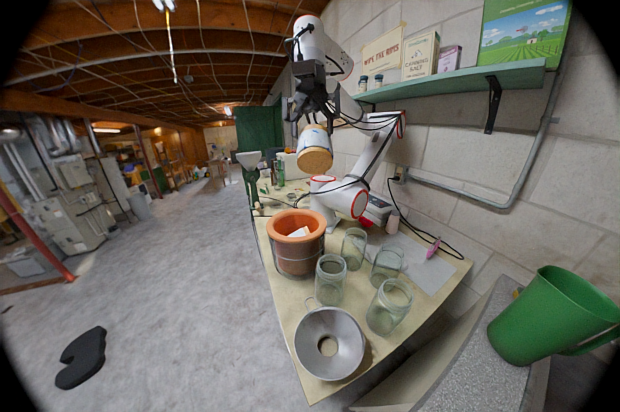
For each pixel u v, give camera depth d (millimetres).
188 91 2223
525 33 147
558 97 168
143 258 1564
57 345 506
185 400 542
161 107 2789
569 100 151
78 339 572
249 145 3095
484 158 374
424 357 449
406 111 594
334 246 583
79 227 1355
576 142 161
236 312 1112
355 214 534
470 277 469
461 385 163
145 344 754
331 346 276
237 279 1425
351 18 655
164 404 496
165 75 1496
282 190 1191
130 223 2395
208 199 3469
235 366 760
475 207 432
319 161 320
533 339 133
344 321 287
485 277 417
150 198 3347
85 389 397
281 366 787
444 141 485
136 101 2060
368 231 668
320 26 254
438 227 584
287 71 1778
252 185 786
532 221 277
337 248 572
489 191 381
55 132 946
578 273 177
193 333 908
